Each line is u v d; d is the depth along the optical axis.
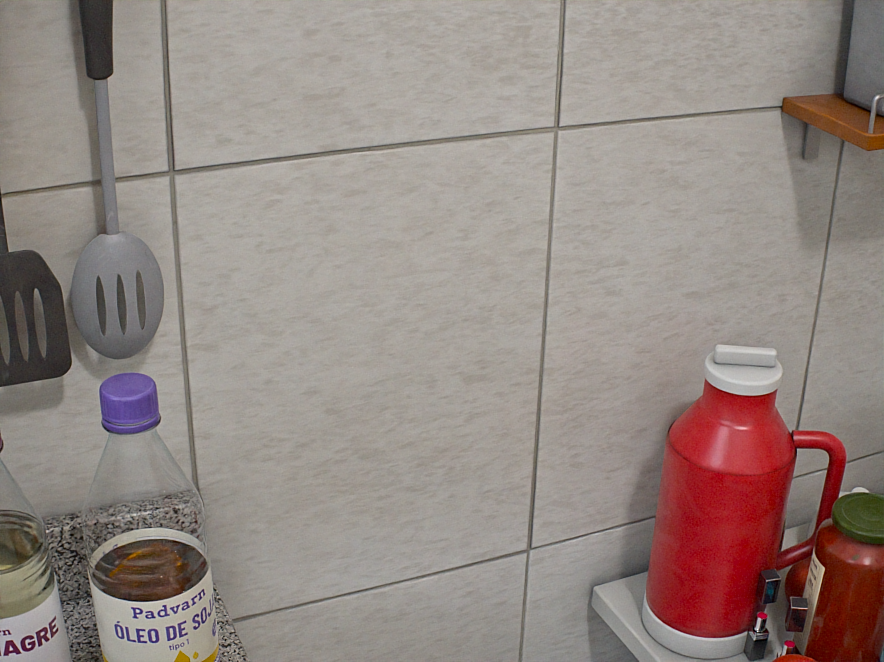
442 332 0.991
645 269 1.051
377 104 0.887
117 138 0.818
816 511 1.286
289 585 1.033
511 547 1.119
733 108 1.019
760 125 1.040
